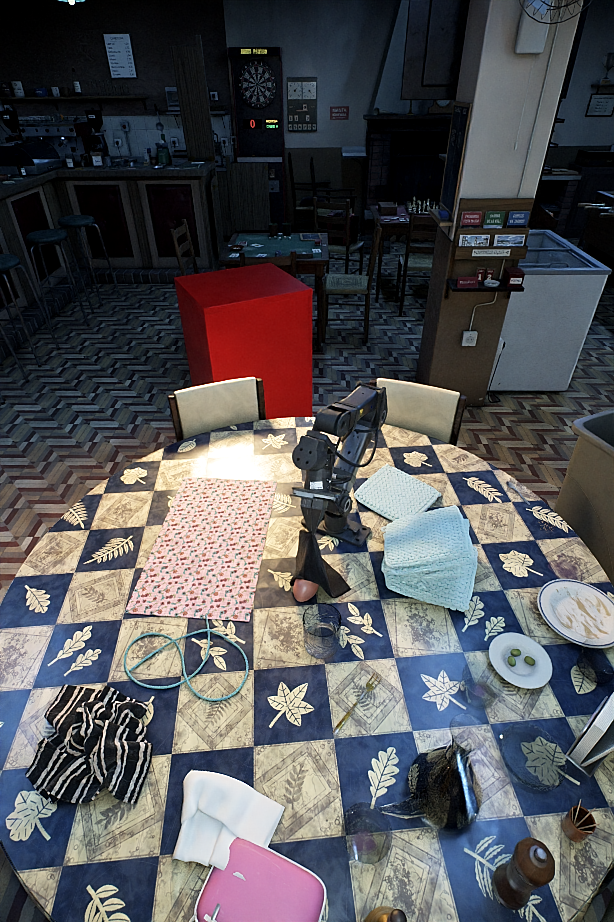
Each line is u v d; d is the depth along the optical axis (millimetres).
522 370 3329
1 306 4202
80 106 6365
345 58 6020
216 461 1648
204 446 1717
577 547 1334
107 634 1134
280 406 2987
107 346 4150
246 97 6156
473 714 985
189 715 988
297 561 1272
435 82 2713
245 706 1001
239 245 3790
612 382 3592
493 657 1065
